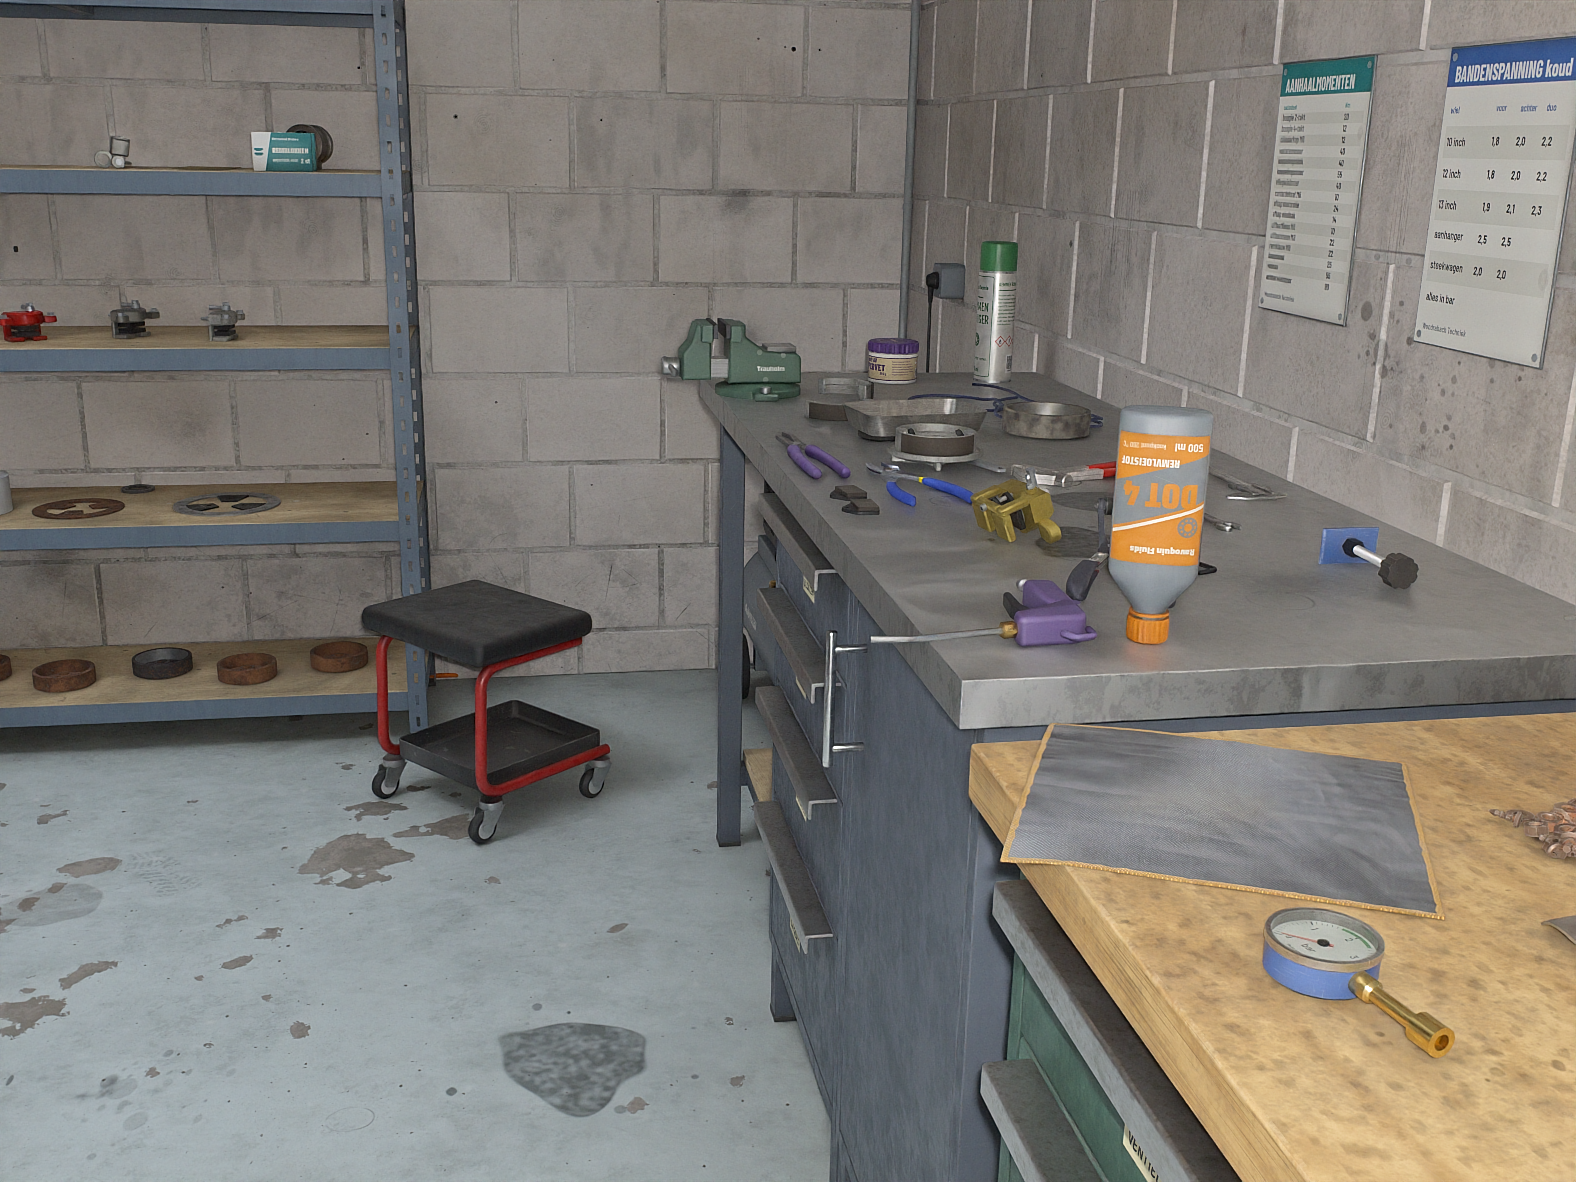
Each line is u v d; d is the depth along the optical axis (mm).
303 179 2927
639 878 2700
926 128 3431
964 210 3168
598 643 3720
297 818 2906
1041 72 2689
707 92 3402
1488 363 1482
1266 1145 619
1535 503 1428
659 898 2630
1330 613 1322
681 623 3744
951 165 3248
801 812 1969
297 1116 2017
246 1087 2076
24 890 2602
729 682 2738
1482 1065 661
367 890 2633
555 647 2860
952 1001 1293
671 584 3711
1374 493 1688
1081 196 2521
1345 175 1715
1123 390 2373
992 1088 974
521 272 3439
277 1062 2135
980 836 1208
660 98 3392
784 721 1975
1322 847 865
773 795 2186
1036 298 2751
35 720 3125
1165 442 1170
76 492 3326
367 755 3212
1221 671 1171
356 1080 2099
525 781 2867
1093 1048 797
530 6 3284
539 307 3467
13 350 2918
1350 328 1725
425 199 3357
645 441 3600
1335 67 1728
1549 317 1387
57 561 3435
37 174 2839
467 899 2610
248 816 2909
